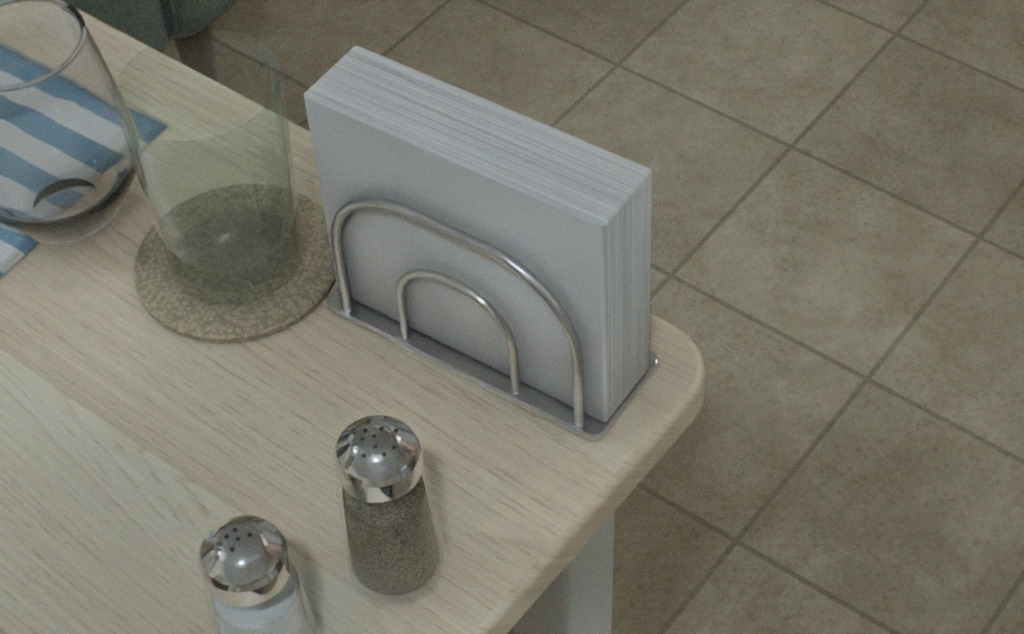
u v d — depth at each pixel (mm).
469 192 734
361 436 690
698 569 1617
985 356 1757
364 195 780
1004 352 1759
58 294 863
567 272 732
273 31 2118
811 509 1652
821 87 2013
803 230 1875
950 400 1725
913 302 1806
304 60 2082
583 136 1979
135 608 747
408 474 689
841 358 1764
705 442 1707
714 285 1832
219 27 2128
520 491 777
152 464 795
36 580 758
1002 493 1653
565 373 784
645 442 791
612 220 703
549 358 783
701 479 1680
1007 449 1684
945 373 1746
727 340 1785
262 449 798
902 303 1805
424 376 820
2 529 776
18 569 762
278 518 774
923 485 1663
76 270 872
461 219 750
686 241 1872
